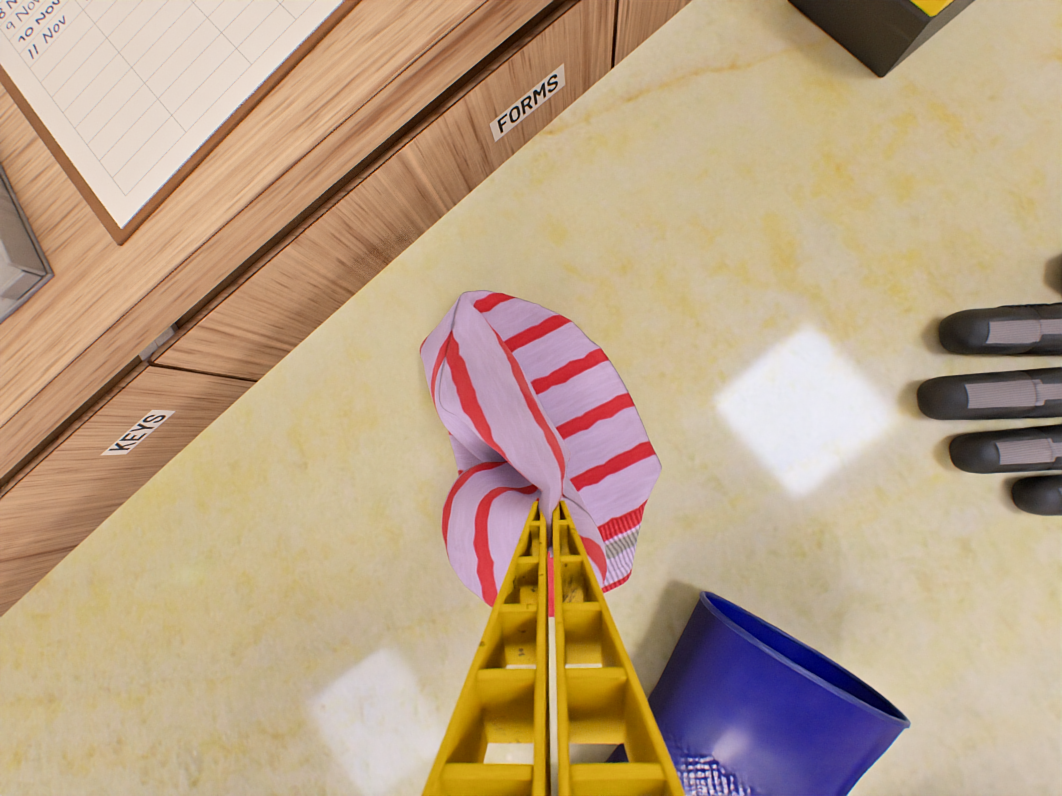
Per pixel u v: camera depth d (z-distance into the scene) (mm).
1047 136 188
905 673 179
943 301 189
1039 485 168
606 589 192
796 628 187
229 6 240
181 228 236
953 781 173
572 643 94
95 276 242
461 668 206
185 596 231
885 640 181
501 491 155
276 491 228
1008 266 187
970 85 195
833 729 143
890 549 184
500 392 161
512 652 96
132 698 230
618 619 198
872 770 178
